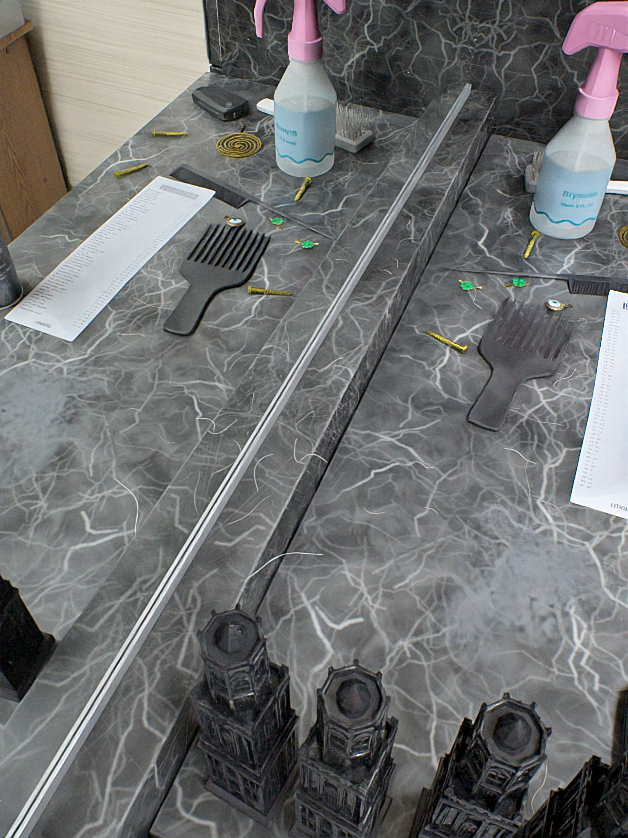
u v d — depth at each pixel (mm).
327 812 344
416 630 478
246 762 351
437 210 696
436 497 544
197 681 413
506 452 571
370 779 300
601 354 638
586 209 716
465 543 519
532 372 620
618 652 469
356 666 284
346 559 511
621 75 781
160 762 393
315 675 459
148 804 394
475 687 455
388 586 498
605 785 284
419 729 439
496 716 274
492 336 654
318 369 563
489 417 588
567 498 544
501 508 538
